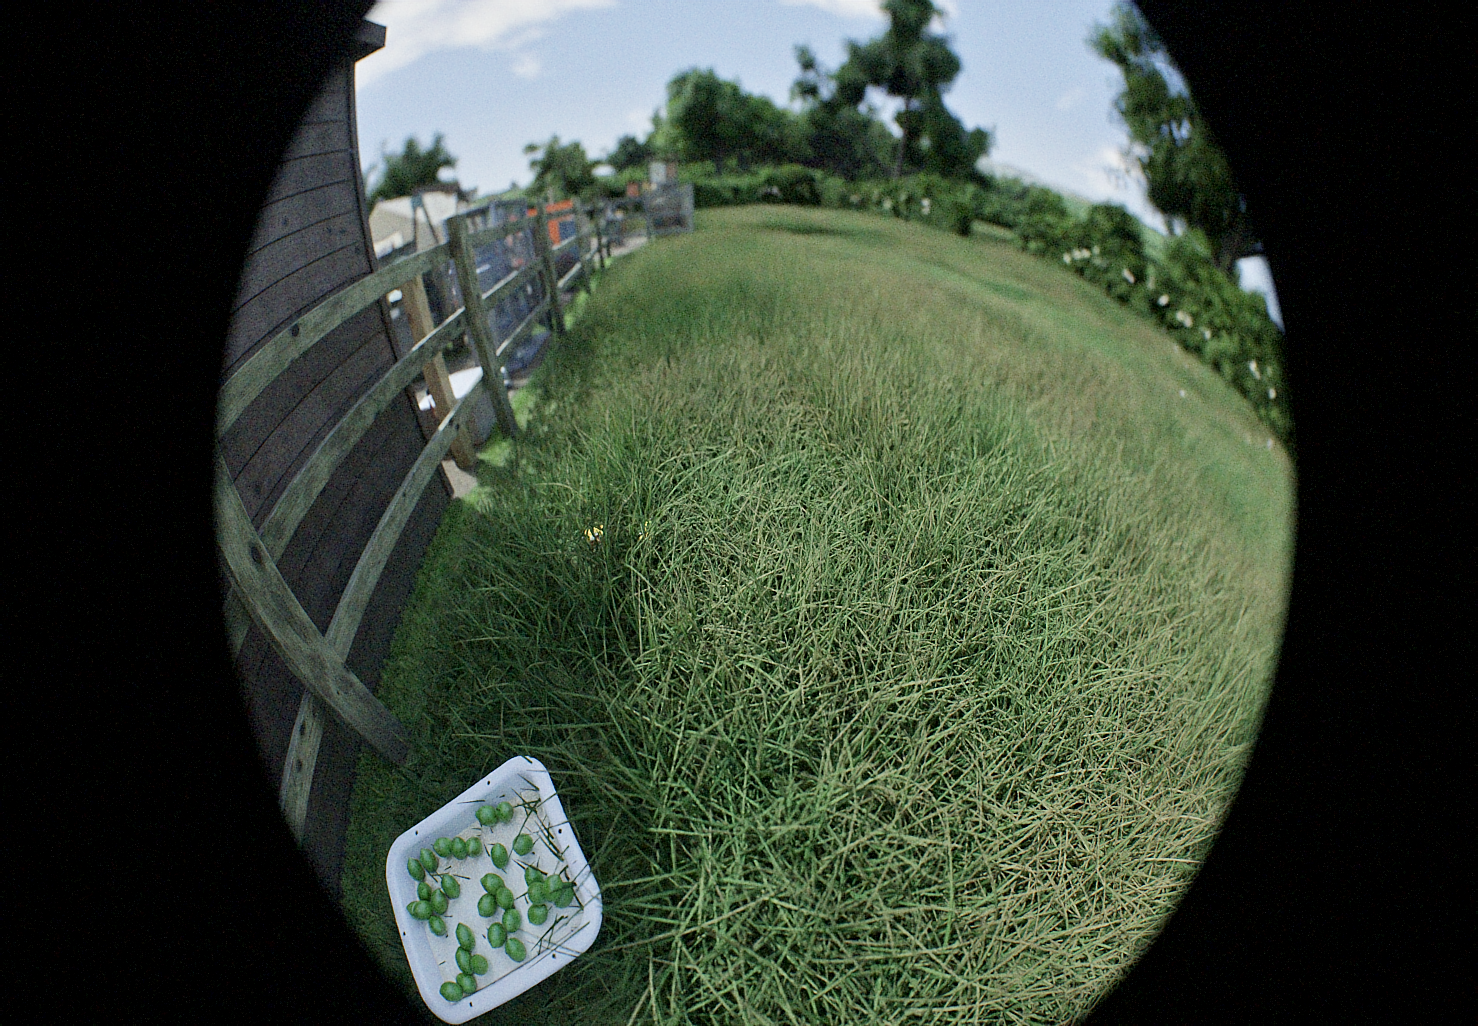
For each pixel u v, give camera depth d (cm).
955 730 79.0
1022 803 63.5
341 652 64.7
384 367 114.2
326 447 68.1
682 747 84.6
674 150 4989.8
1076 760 64.2
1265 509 115.8
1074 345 355.6
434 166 2117.3
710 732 89.7
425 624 113.1
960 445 165.6
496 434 214.0
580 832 72.2
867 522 153.2
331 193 65.1
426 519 142.0
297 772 34.4
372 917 37.6
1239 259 310.9
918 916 52.3
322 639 54.2
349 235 81.4
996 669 92.2
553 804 68.3
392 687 91.9
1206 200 361.7
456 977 34.3
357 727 59.5
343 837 48.9
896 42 1032.1
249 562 31.8
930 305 308.5
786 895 63.0
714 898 58.6
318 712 49.3
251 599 30.9
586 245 568.6
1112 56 477.4
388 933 37.3
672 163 804.6
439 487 156.1
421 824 55.9
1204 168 288.0
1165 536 110.9
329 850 40.0
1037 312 419.1
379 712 70.5
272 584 39.0
